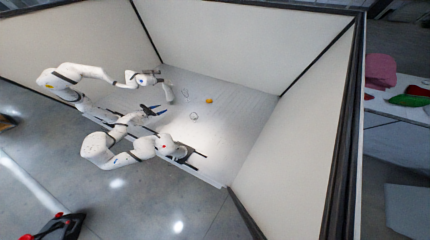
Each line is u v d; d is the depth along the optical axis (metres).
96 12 0.901
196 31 1.012
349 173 0.170
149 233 1.227
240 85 1.365
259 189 0.401
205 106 1.195
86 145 0.517
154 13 1.034
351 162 0.177
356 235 0.132
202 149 0.944
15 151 1.747
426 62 2.866
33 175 1.558
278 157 0.422
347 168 0.176
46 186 1.483
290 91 0.971
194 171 0.855
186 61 1.406
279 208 0.262
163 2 0.918
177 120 1.104
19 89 2.521
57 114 2.126
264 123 1.072
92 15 0.893
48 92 0.932
